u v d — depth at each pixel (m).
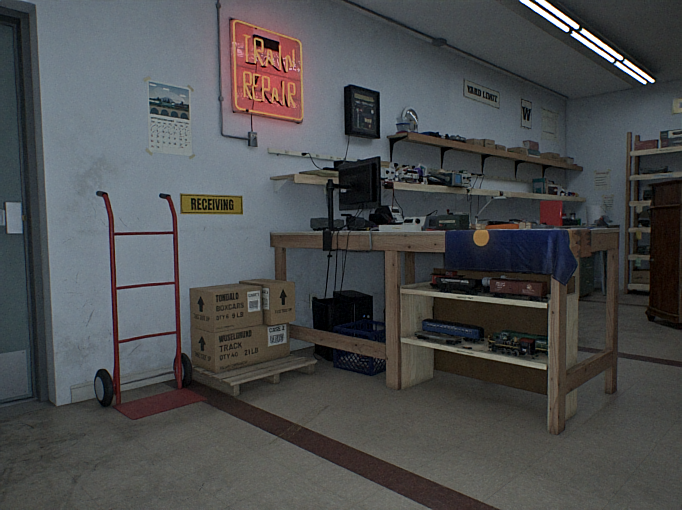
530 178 6.611
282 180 3.591
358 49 4.232
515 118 6.261
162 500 1.733
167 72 3.057
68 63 2.669
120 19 2.851
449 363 3.000
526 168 6.519
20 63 2.675
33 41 2.621
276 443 2.177
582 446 2.103
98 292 2.813
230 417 2.484
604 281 6.427
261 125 3.558
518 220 5.875
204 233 3.268
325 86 3.980
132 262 2.943
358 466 1.957
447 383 2.966
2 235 2.697
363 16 4.263
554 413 2.218
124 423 2.428
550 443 2.136
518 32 4.720
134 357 2.969
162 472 1.933
